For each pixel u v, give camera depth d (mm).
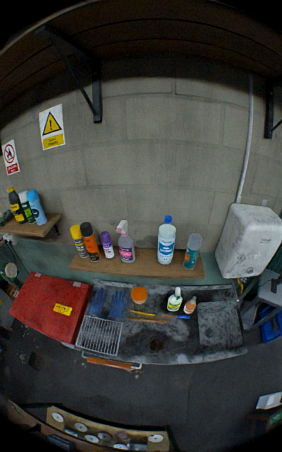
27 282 1048
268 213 557
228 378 899
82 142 546
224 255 685
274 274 1169
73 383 876
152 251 850
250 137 442
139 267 755
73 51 164
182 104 430
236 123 438
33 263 1170
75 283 1110
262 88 293
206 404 669
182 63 310
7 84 166
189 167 588
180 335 810
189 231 785
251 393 595
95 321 889
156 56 298
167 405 738
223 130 470
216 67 293
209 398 733
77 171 630
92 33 109
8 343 997
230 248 624
